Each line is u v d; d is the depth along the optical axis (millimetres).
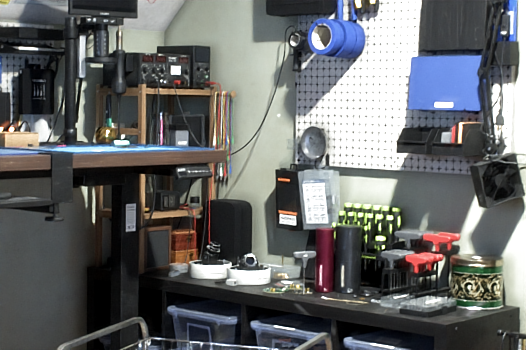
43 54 3847
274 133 4081
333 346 3418
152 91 3987
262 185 4125
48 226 4063
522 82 3444
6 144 3449
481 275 3377
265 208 4120
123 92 3947
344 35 3709
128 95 3998
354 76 3844
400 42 3721
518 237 3469
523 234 3458
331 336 3422
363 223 3761
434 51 3597
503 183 3400
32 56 3975
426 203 3678
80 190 4160
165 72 4038
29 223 4002
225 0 4213
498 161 3367
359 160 3816
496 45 3410
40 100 3900
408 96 3683
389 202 3770
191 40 4332
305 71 3979
